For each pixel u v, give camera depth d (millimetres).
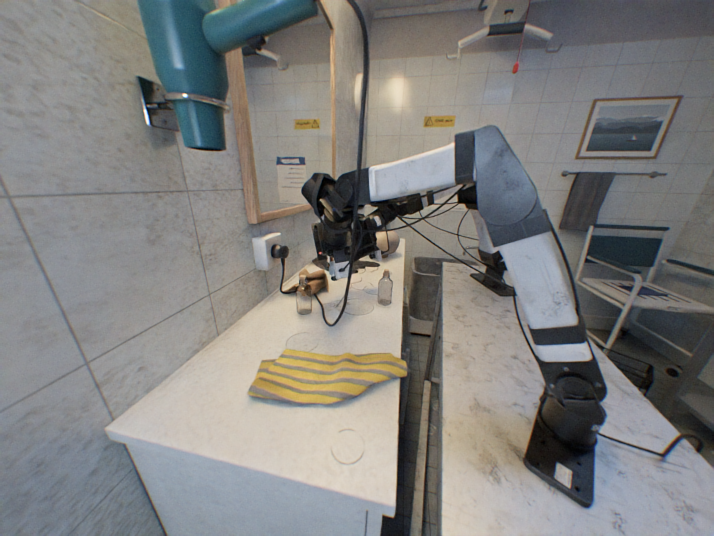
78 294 284
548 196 1923
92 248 292
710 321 1614
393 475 278
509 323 665
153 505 405
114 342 325
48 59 244
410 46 1779
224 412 347
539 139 1811
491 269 886
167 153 372
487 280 899
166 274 388
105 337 314
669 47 1524
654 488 307
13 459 246
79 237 280
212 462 295
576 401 310
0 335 231
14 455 247
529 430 375
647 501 294
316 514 310
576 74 1650
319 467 284
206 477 335
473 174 315
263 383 373
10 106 224
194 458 300
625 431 378
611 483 311
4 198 225
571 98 1697
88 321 295
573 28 1580
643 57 1561
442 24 1702
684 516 282
